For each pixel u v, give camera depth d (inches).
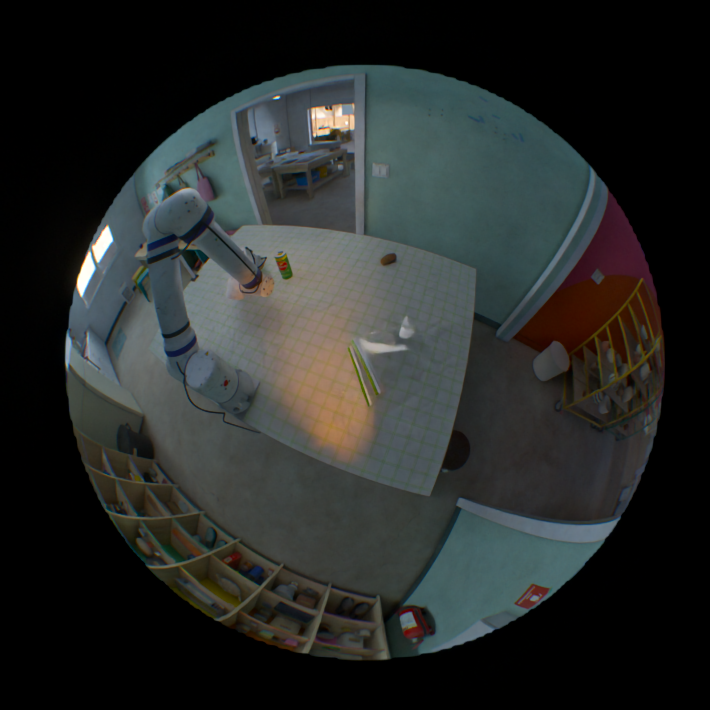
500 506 50.64
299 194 124.32
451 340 39.00
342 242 50.06
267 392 34.90
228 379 27.47
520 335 71.90
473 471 56.56
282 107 90.60
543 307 55.31
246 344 38.50
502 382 68.03
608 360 40.23
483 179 32.01
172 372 25.36
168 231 13.29
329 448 31.59
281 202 119.86
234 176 47.61
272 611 20.53
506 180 28.71
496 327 75.83
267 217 69.91
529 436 59.76
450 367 36.89
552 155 11.88
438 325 40.24
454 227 49.21
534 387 67.02
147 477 41.45
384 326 39.96
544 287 45.73
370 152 36.02
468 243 51.73
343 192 122.48
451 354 37.87
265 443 59.97
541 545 14.68
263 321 40.52
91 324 48.28
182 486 50.25
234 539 42.56
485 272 57.63
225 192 55.42
